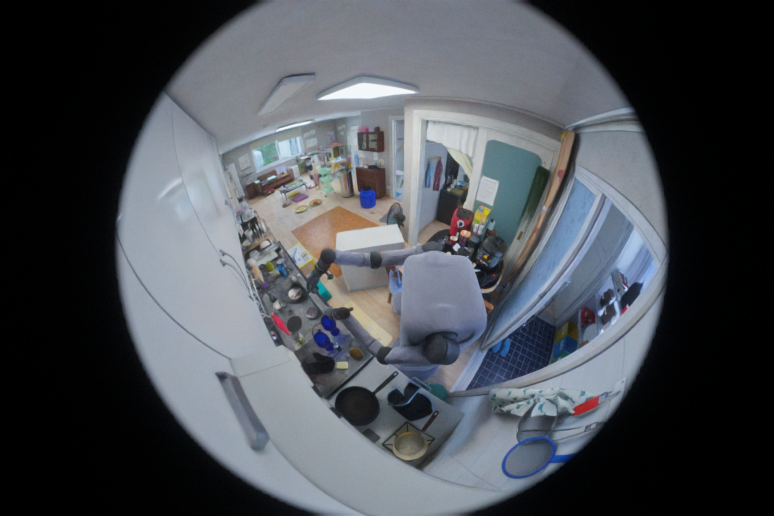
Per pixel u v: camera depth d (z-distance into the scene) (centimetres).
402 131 470.2
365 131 351.8
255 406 11.4
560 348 115.3
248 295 51.0
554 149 88.8
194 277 17.7
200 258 23.5
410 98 155.2
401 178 468.6
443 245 178.0
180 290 11.2
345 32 19.7
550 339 144.5
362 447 12.4
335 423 15.4
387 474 8.0
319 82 66.6
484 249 154.0
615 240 69.5
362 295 223.7
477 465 15.7
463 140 161.3
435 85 89.7
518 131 105.2
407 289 67.2
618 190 18.2
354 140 433.6
